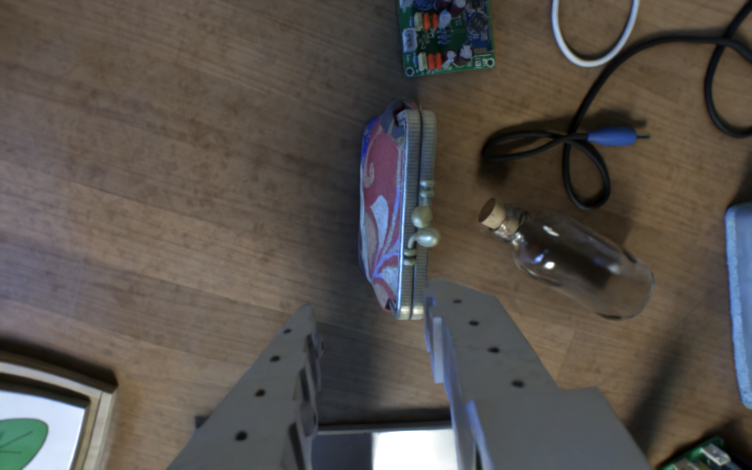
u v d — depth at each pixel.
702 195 0.257
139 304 0.233
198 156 0.224
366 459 0.250
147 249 0.229
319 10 0.219
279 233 0.234
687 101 0.246
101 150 0.219
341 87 0.226
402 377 0.255
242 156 0.226
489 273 0.250
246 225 0.232
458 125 0.235
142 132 0.219
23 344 0.229
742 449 0.288
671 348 0.271
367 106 0.229
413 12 0.220
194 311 0.236
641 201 0.253
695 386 0.278
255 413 0.071
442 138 0.235
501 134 0.238
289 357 0.085
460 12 0.214
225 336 0.240
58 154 0.216
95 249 0.226
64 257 0.225
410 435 0.251
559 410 0.052
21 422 0.222
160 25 0.212
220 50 0.217
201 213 0.229
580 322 0.261
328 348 0.247
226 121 0.223
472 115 0.235
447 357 0.091
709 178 0.255
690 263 0.263
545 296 0.256
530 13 0.229
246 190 0.229
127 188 0.223
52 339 0.231
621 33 0.236
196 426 0.247
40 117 0.213
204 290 0.235
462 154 0.238
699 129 0.250
